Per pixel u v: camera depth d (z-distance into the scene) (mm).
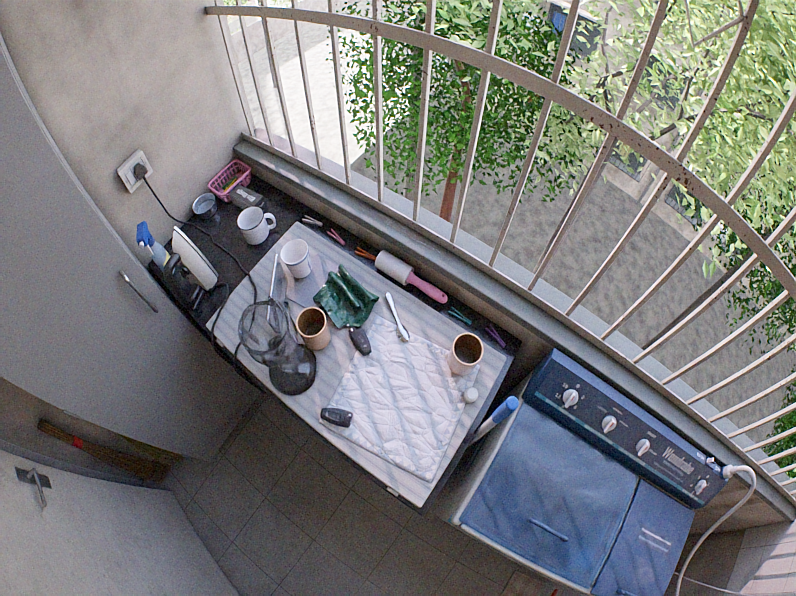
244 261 1027
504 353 898
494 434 948
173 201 1016
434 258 909
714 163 2494
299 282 977
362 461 764
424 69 568
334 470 1522
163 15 615
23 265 404
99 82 566
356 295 941
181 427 1140
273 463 1524
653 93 3712
